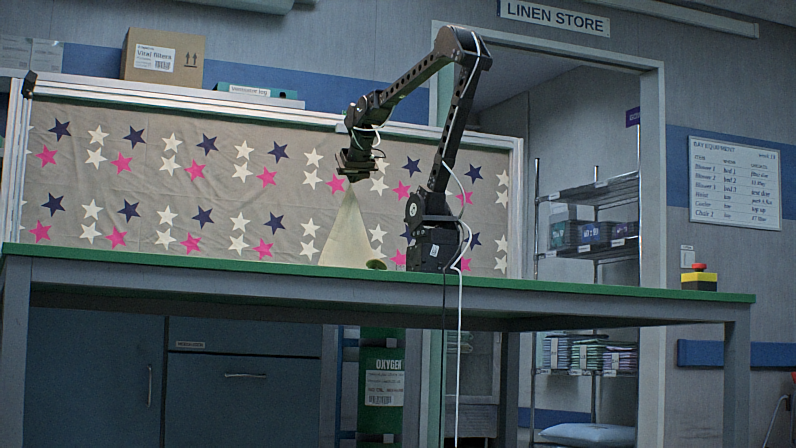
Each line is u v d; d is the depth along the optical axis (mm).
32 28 3932
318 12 4403
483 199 3816
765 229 5200
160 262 2047
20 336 1933
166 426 3391
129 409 3351
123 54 3943
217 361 3483
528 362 7124
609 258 6241
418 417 4367
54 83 3222
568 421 6532
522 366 7197
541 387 6930
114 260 2012
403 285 2255
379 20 4507
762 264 5176
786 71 5399
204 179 3422
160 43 3879
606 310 2449
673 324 2849
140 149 3349
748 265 5139
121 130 3331
